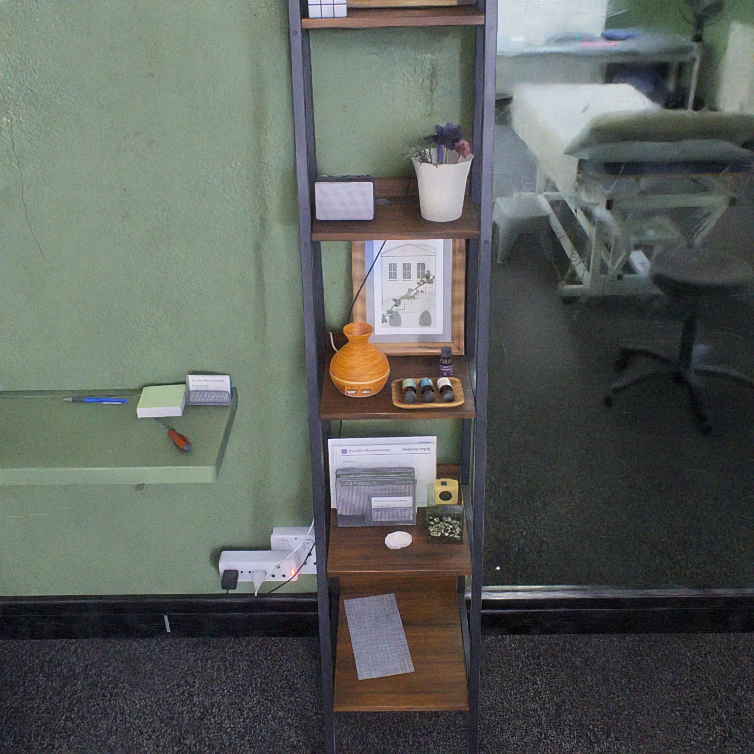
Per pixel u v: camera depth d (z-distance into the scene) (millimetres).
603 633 2225
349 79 1575
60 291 1788
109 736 1991
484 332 1531
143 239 1730
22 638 2246
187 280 1774
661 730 1975
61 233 1725
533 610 2189
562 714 2019
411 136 1626
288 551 2074
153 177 1668
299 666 2160
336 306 1801
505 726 1993
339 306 1801
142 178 1669
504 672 2130
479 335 1534
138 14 1523
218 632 2230
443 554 1741
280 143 1634
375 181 1624
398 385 1653
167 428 1734
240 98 1593
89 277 1772
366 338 1596
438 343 1764
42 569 2165
